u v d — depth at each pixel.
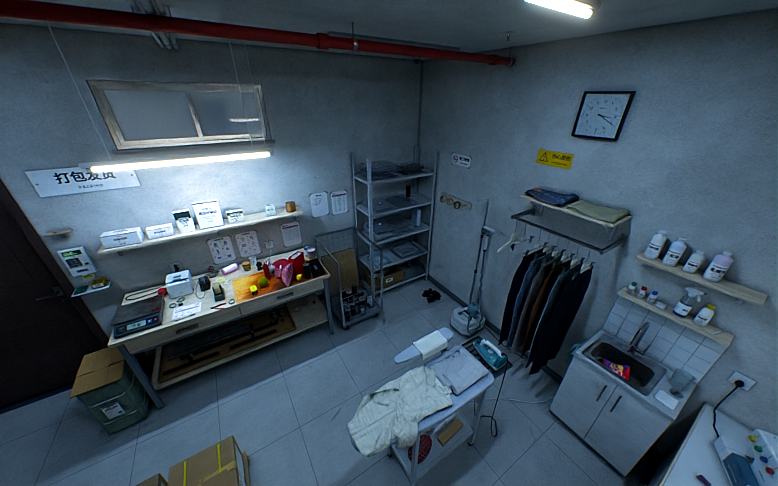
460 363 1.998
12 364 2.463
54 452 2.245
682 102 1.636
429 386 1.859
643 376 2.046
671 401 1.781
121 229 2.369
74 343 2.648
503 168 2.767
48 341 2.535
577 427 2.296
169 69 2.206
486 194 3.027
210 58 2.310
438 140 3.448
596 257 2.245
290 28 1.799
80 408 2.560
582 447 2.309
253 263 3.096
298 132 2.911
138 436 2.355
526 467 2.181
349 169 3.395
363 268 4.085
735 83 1.460
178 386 2.761
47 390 2.686
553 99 2.223
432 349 1.960
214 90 2.454
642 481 2.108
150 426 2.427
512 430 2.423
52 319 2.490
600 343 2.206
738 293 1.547
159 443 2.309
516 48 2.368
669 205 1.796
